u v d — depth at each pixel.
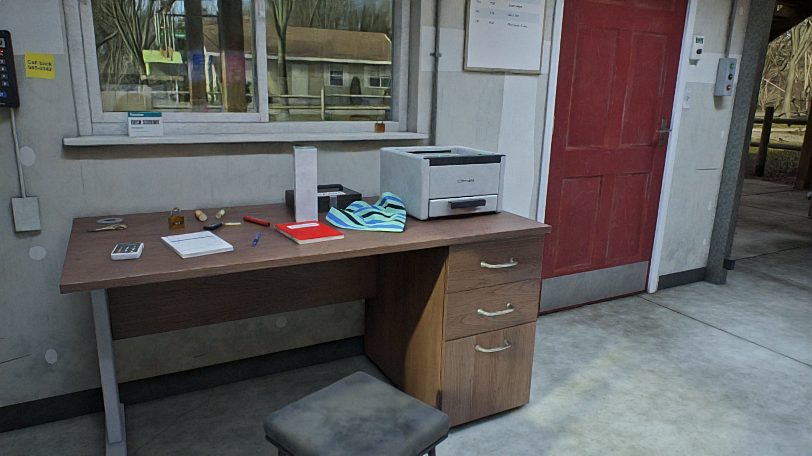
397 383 2.240
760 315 3.159
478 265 1.868
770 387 2.374
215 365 2.237
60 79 1.776
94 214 1.910
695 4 3.069
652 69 3.053
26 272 1.853
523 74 2.638
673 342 2.781
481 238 1.822
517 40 2.561
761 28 3.265
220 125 2.130
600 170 3.035
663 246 3.446
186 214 1.975
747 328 2.976
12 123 1.733
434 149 2.264
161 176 1.984
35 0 1.700
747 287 3.621
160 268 1.396
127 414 2.053
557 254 3.039
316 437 1.305
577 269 3.127
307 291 2.182
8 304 1.850
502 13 2.489
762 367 2.548
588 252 3.146
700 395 2.294
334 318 2.452
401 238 1.739
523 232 1.904
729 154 3.503
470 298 1.885
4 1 1.666
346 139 2.250
